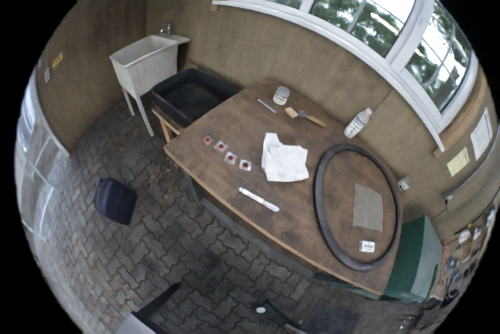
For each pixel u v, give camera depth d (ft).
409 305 2.678
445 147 1.336
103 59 2.740
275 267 3.602
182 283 2.839
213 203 3.399
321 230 1.563
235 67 3.230
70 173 2.811
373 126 2.367
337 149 2.203
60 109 1.794
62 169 2.626
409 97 1.486
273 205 1.599
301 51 2.233
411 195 2.512
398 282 1.463
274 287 3.305
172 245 3.280
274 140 2.005
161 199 3.746
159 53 2.699
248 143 1.948
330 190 1.901
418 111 1.485
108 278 2.012
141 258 2.808
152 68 2.869
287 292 3.276
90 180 3.151
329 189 1.905
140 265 2.698
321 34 1.737
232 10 2.115
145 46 3.237
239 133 1.992
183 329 2.054
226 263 3.420
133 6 1.989
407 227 2.244
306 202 1.743
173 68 3.492
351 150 2.358
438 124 1.397
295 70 2.574
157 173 4.053
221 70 3.499
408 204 2.693
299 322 2.769
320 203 1.697
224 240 3.692
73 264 1.349
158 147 4.441
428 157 1.786
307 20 1.881
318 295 3.314
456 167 1.212
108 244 2.574
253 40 2.509
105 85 3.631
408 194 2.567
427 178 1.988
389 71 1.677
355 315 2.889
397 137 2.134
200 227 3.713
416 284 1.048
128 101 4.064
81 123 3.302
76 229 2.155
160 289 2.552
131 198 3.251
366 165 2.335
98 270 1.960
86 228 2.407
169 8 2.446
